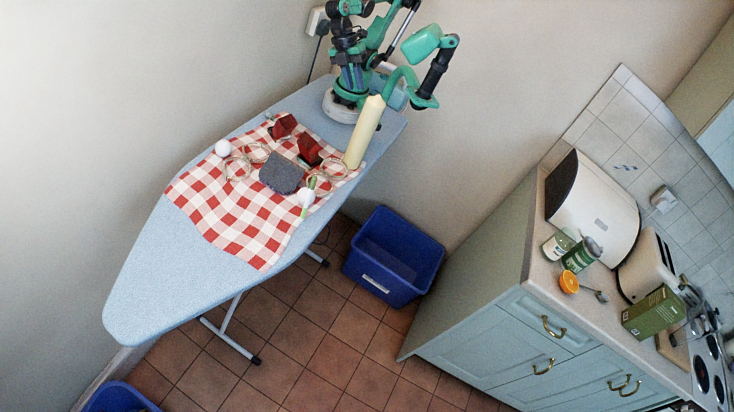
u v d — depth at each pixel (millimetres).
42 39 282
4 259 363
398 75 761
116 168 579
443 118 1289
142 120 583
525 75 1035
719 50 562
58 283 531
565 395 1098
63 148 420
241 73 819
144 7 422
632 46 783
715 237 924
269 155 755
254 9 693
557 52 931
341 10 594
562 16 851
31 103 317
